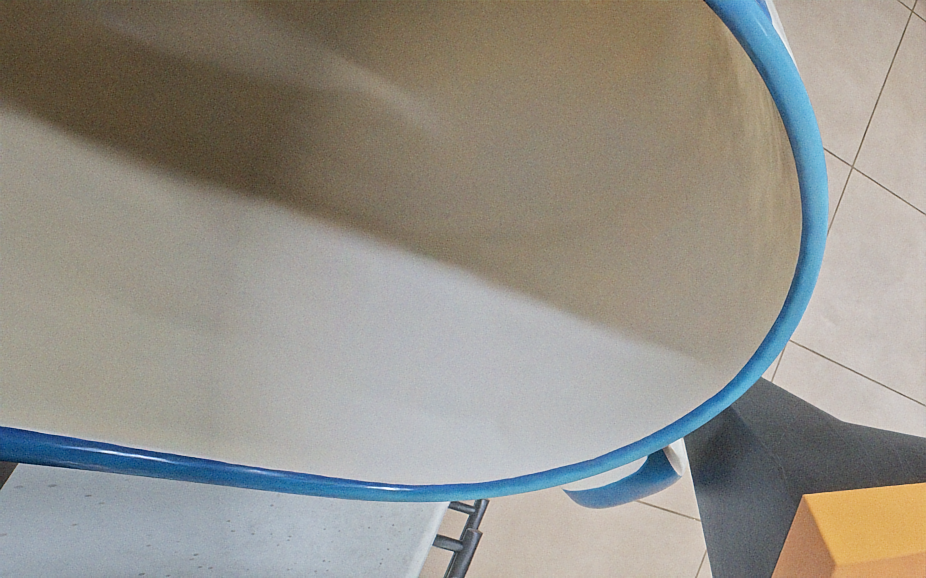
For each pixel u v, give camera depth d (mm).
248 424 84
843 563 76
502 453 102
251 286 99
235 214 105
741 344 100
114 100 104
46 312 80
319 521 243
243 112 113
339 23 108
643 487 121
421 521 258
